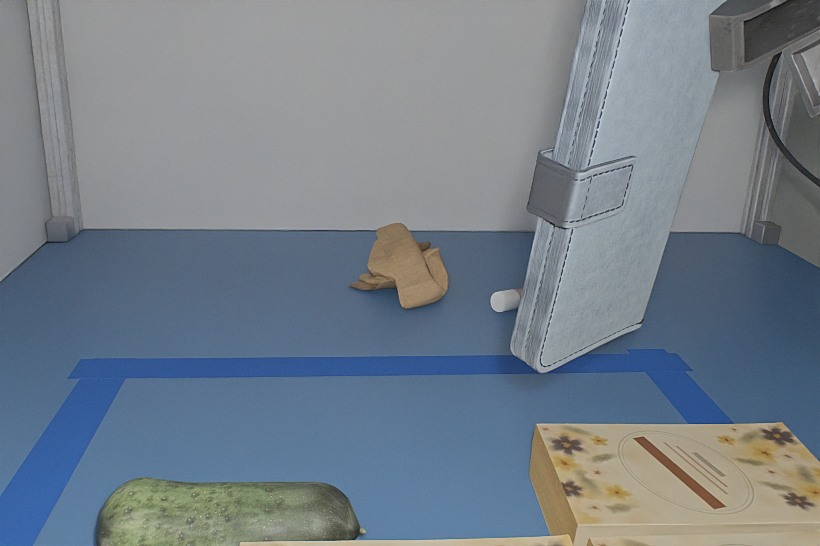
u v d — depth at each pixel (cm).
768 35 33.4
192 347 71.0
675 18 30.3
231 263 93.6
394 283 82.6
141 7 96.2
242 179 104.6
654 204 36.3
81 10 95.6
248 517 41.2
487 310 82.0
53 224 98.3
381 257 85.9
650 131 33.0
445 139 105.4
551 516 47.4
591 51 29.4
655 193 35.9
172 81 99.5
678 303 85.7
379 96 102.6
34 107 94.9
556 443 49.9
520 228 110.7
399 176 106.5
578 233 33.0
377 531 47.3
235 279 88.4
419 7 99.3
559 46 102.6
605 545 40.5
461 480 52.7
